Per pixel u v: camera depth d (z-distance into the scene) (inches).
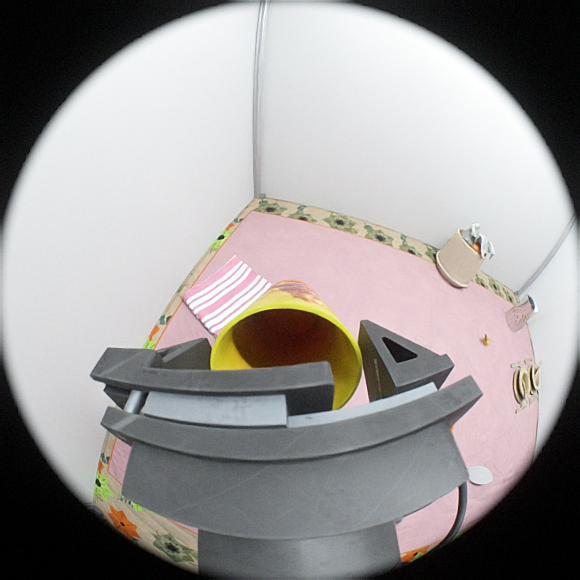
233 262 18.28
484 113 6.87
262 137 20.54
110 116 4.15
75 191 4.74
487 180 13.29
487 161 11.47
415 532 4.33
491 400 11.22
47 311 4.53
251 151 21.53
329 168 21.98
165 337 14.51
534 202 9.56
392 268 20.96
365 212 25.31
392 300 18.29
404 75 8.80
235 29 5.16
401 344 3.17
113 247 8.96
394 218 24.30
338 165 21.28
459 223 20.10
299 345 7.84
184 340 14.58
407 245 24.03
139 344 13.25
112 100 3.45
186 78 6.80
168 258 14.93
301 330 8.78
